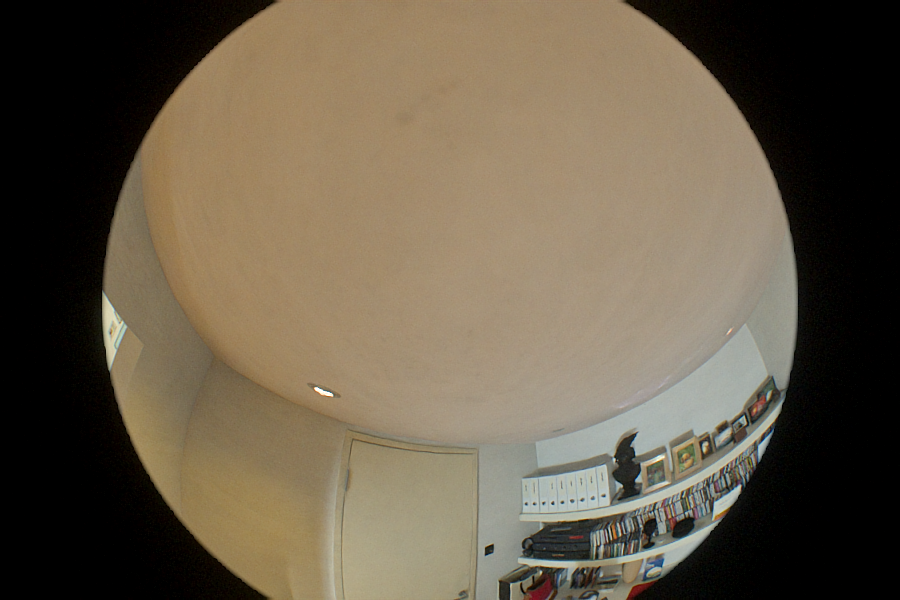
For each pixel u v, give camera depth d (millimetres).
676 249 100
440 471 850
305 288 149
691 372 580
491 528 706
